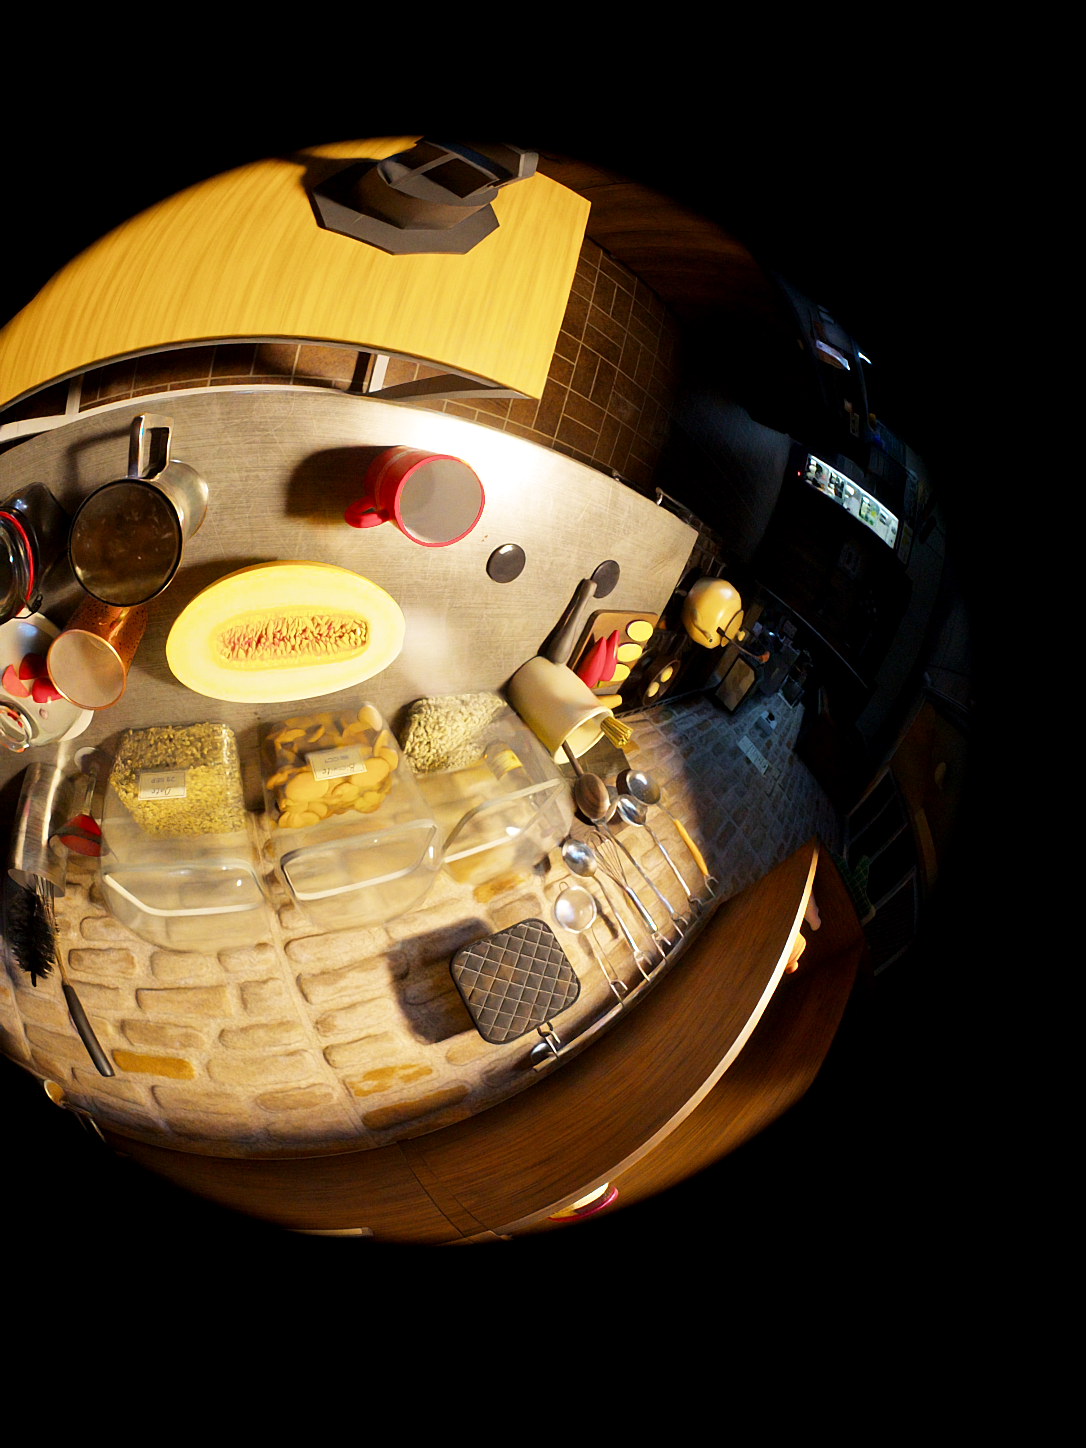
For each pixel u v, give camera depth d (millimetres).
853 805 730
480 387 361
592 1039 314
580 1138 82
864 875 174
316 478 281
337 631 331
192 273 81
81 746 328
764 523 2321
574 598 532
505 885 546
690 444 1364
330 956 403
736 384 897
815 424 546
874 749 1357
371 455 285
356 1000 358
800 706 1898
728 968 241
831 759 938
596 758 738
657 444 1318
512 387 304
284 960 380
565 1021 350
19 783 287
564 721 508
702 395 1103
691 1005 227
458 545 392
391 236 116
